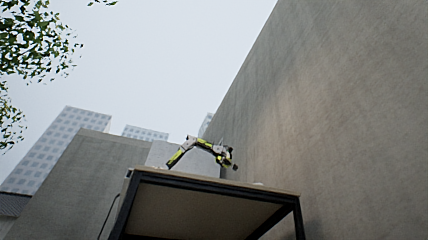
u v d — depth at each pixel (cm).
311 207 133.4
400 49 114.6
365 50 136.8
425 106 94.1
